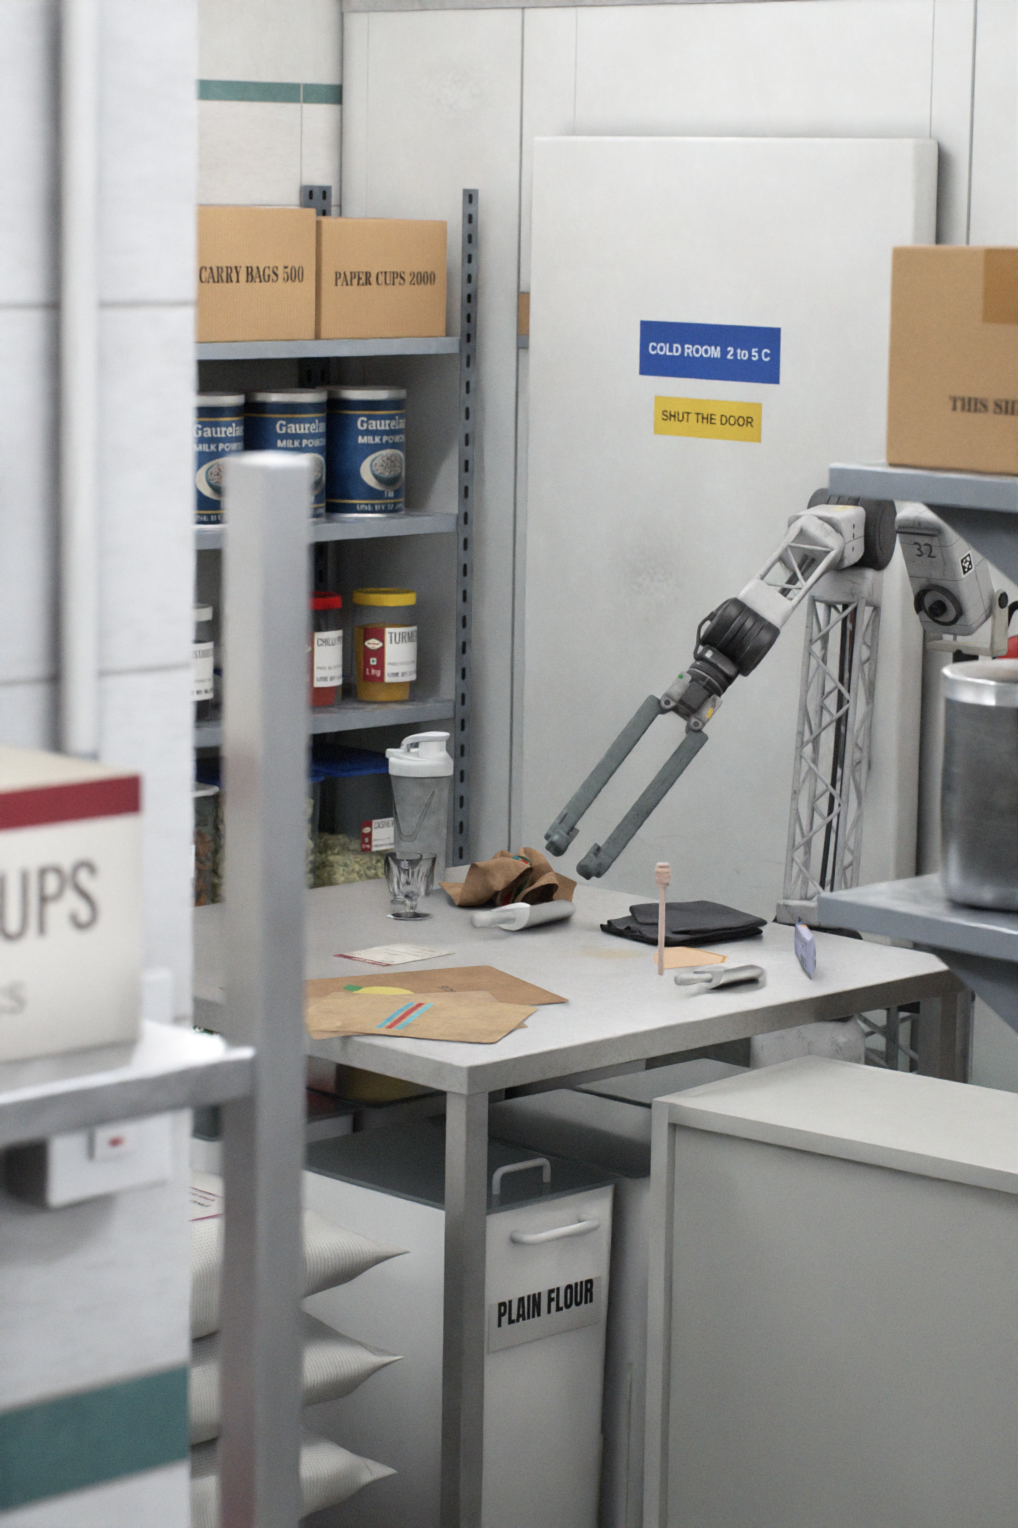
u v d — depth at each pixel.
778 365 6.793
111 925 1.830
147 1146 2.110
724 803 6.975
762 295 6.807
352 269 7.174
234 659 1.826
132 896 1.837
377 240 7.205
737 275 6.844
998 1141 4.743
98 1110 1.774
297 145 7.597
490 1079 4.754
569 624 7.217
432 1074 4.769
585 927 5.598
